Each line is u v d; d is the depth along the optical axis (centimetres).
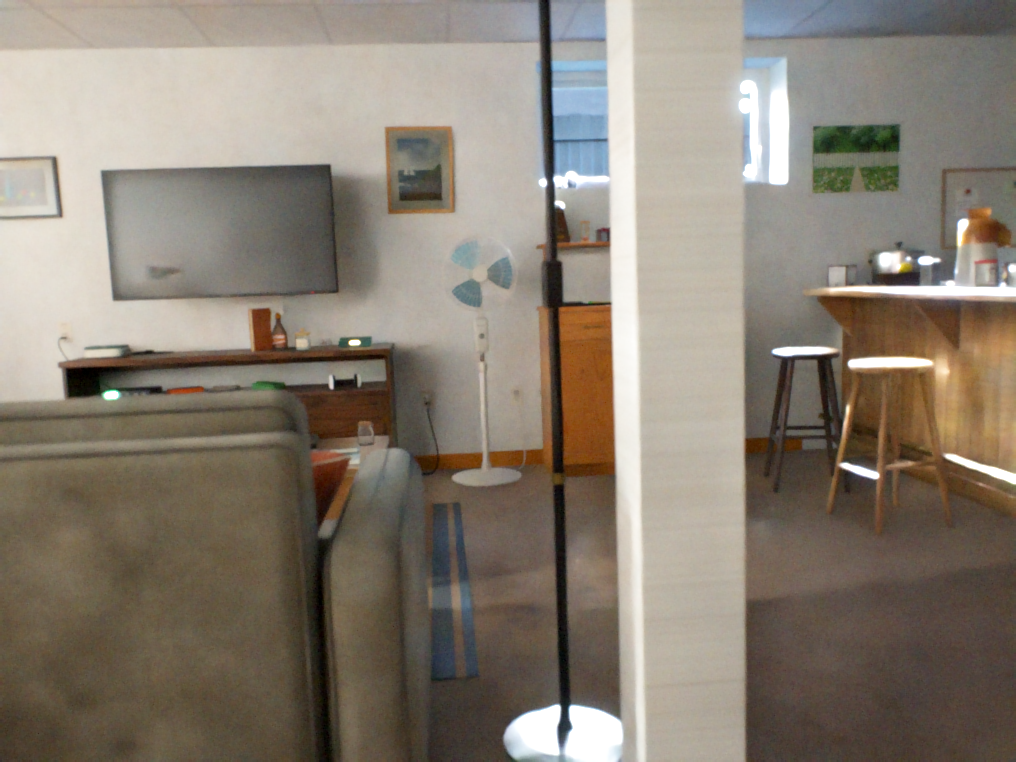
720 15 130.8
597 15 415.3
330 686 145.0
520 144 463.3
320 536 206.6
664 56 130.8
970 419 375.6
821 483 416.5
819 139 476.5
